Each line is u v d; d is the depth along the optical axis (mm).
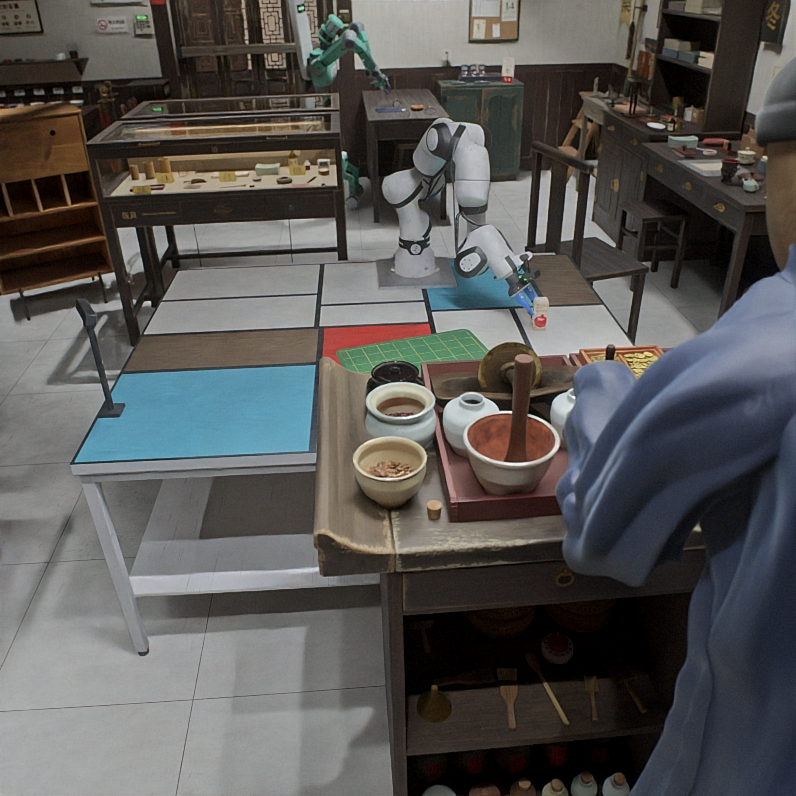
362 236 5378
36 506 2758
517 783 1611
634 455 716
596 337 2298
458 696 1492
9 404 3412
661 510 731
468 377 1414
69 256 4571
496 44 6335
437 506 1169
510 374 1364
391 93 6271
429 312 2482
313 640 2192
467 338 2301
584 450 914
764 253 4291
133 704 2005
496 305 2522
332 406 1400
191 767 1842
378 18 6154
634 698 1456
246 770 1834
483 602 1192
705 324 4006
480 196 2249
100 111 5876
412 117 5282
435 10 6157
